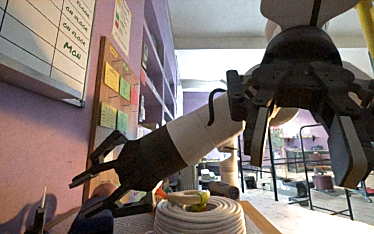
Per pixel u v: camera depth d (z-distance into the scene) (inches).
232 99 5.60
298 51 6.87
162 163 9.60
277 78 5.75
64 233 14.37
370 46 79.79
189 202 13.13
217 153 275.59
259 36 153.63
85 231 11.25
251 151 4.03
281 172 261.18
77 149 21.91
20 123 14.66
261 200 35.35
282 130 277.34
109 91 29.03
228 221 11.11
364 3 83.02
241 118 5.74
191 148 9.75
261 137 4.02
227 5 119.35
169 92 120.96
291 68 6.75
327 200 124.47
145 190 10.19
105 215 12.19
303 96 5.70
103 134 26.83
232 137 10.58
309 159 275.72
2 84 13.31
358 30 148.19
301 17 7.70
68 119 20.39
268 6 7.95
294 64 6.99
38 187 16.28
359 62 205.97
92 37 24.38
